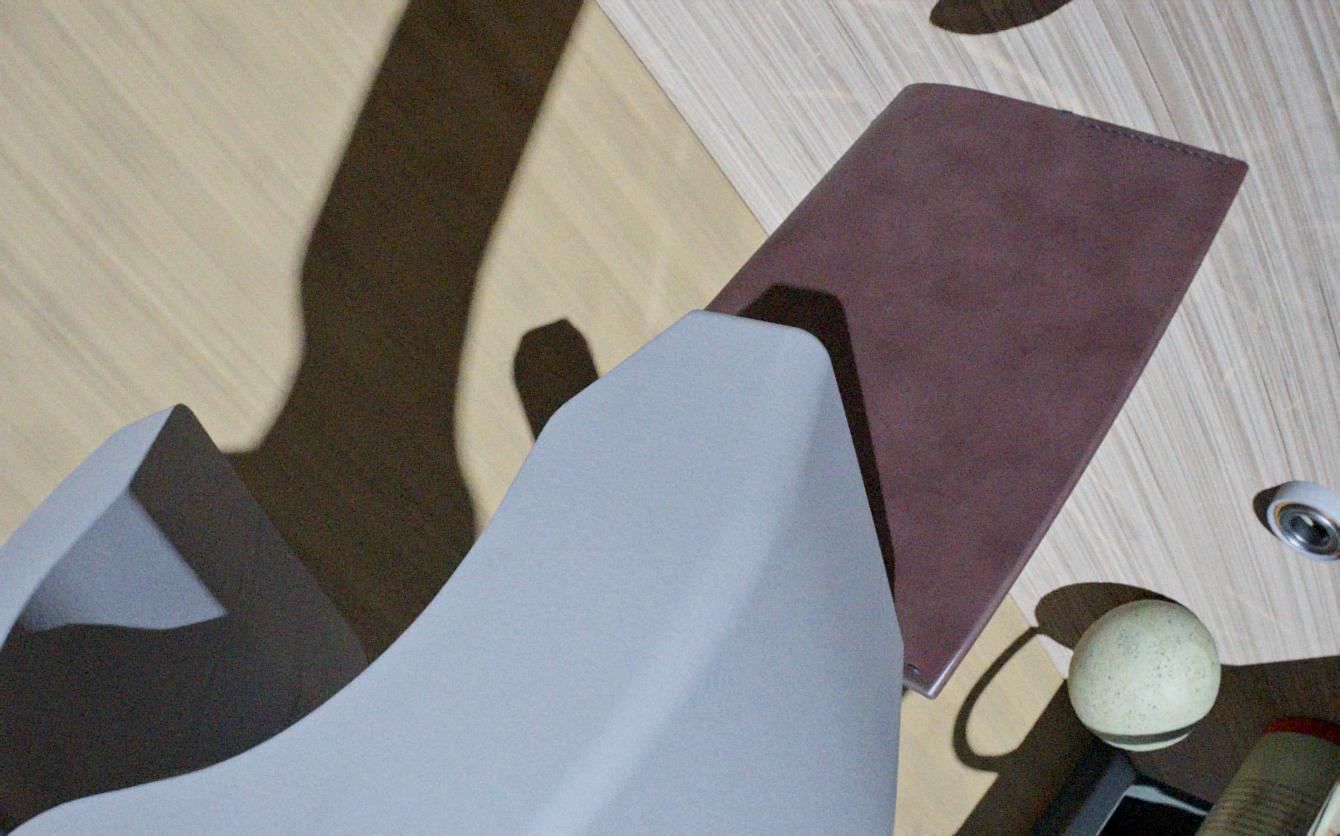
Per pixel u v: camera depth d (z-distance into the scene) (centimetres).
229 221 31.0
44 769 10.7
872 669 13.1
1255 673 40.0
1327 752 37.2
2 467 28.4
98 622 12.5
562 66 35.8
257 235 31.5
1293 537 30.3
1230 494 32.6
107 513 12.9
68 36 27.5
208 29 29.7
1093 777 56.8
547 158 36.1
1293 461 28.9
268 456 32.7
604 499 10.0
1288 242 23.1
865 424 22.3
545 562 9.5
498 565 9.6
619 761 7.7
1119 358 20.7
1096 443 19.9
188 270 30.6
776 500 9.9
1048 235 23.3
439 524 36.0
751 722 9.3
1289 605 34.5
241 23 30.1
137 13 28.4
